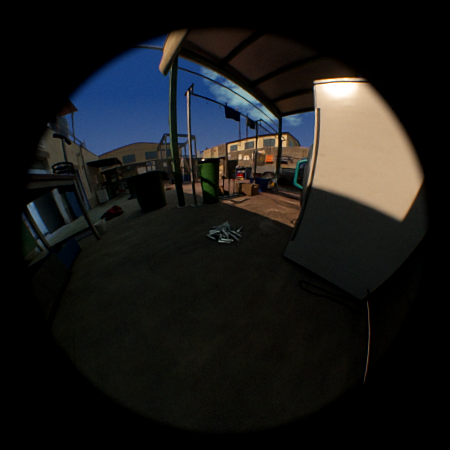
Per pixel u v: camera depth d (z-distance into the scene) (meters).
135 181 1.001
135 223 0.962
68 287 0.202
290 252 0.478
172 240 0.687
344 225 0.246
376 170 0.101
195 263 0.513
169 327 0.246
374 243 0.157
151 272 0.444
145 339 0.190
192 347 0.201
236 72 0.636
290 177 3.619
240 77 0.743
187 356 0.175
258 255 0.555
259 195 1.955
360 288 0.206
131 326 0.212
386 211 0.107
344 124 0.113
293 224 0.875
